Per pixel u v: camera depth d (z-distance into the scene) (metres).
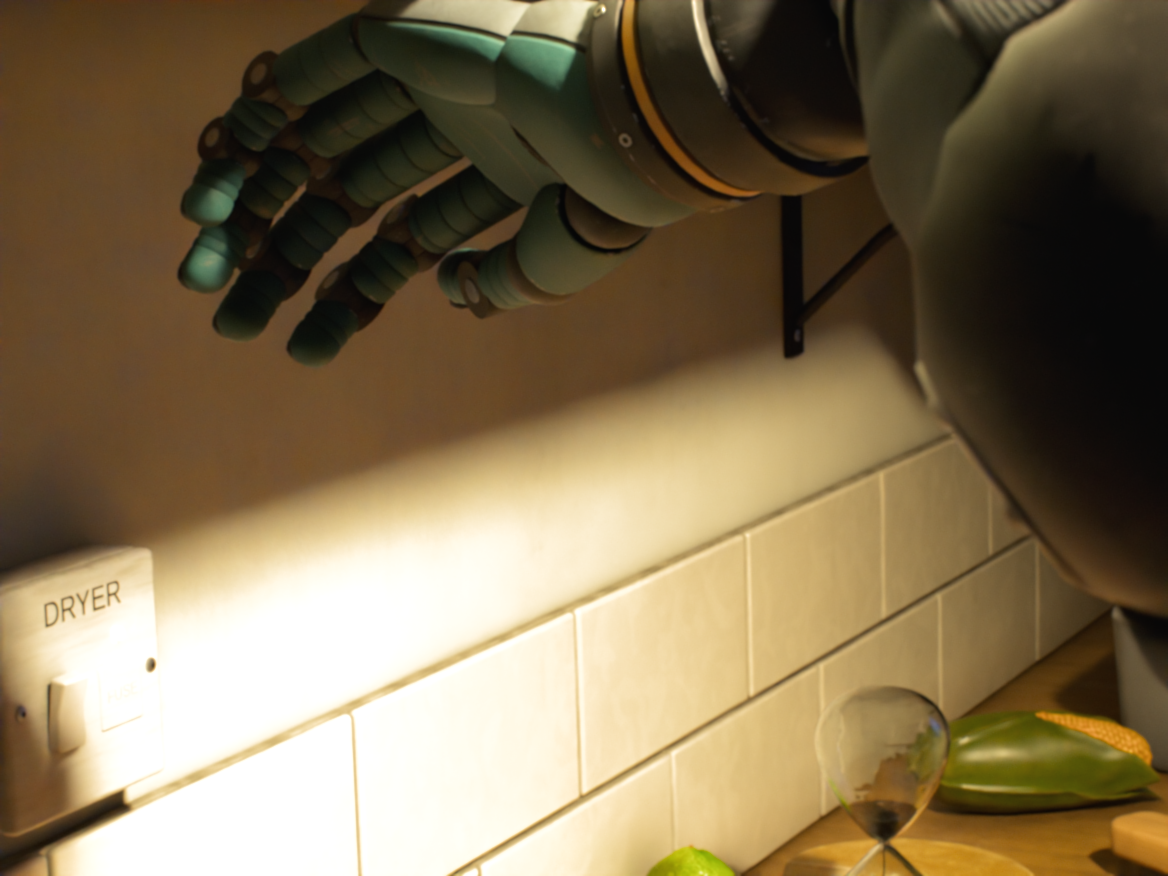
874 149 0.360
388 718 1.158
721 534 1.473
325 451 1.119
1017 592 1.899
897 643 1.694
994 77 0.299
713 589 1.446
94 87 0.972
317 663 1.122
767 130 0.563
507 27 0.606
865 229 1.635
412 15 0.631
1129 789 1.594
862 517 1.630
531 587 1.284
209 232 0.696
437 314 1.193
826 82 0.555
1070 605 2.010
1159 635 0.302
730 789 1.480
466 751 1.219
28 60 0.939
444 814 1.204
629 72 0.574
